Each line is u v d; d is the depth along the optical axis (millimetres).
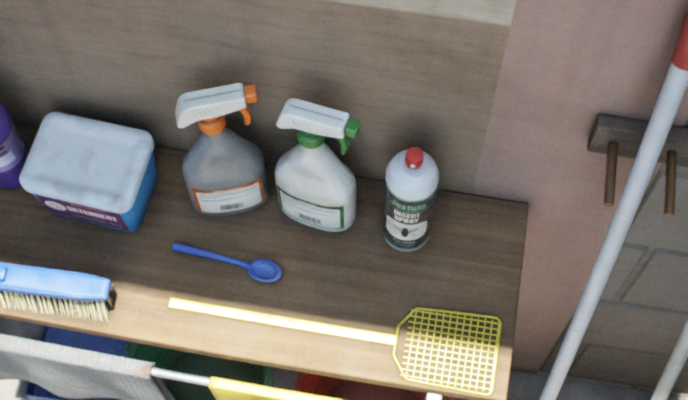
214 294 1343
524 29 1035
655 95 1098
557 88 1123
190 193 1336
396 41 1097
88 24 1173
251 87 1162
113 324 1327
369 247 1367
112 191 1293
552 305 1732
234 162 1270
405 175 1194
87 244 1375
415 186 1195
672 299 1621
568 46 1047
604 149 1185
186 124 1181
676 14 964
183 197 1401
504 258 1357
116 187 1296
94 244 1374
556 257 1545
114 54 1226
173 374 1374
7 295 1320
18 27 1205
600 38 1024
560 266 1573
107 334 1326
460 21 1043
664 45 1013
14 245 1375
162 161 1425
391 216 1278
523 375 2105
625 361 1943
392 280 1347
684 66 971
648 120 1147
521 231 1373
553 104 1154
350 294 1340
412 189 1197
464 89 1161
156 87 1283
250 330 1321
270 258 1362
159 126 1381
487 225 1377
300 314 1329
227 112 1173
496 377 1290
